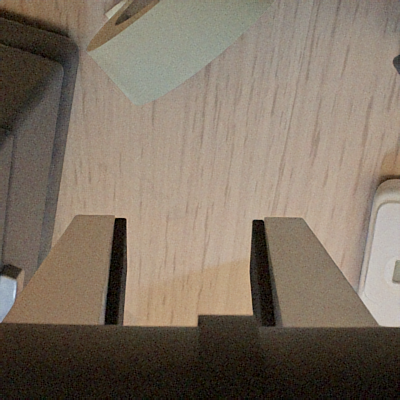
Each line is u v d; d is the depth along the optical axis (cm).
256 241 17.9
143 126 34.1
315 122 32.4
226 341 9.5
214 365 9.1
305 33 30.9
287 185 33.9
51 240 36.3
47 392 9.0
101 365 9.3
